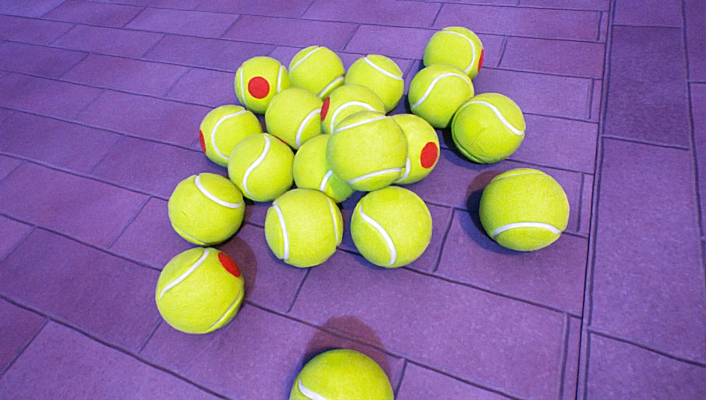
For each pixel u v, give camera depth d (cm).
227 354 34.1
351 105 40.4
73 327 37.7
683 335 30.1
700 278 32.4
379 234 32.5
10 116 60.7
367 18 63.5
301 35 63.2
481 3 61.5
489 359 31.0
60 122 58.0
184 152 50.4
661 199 37.0
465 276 35.3
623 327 30.9
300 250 33.7
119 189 48.0
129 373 34.3
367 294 35.6
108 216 45.6
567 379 29.5
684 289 32.0
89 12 79.3
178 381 33.3
